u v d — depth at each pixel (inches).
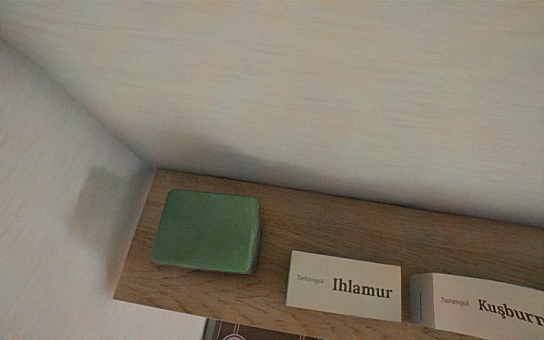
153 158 17.79
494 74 7.49
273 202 18.23
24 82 10.13
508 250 17.18
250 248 12.24
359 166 14.07
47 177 11.56
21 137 10.29
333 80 8.71
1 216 10.17
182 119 12.55
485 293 13.72
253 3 6.75
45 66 10.47
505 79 7.59
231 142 13.89
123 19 7.81
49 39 9.07
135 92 11.15
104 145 14.79
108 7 7.51
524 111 8.61
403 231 17.60
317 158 14.00
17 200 10.53
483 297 13.65
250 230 12.49
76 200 13.35
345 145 12.33
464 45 6.84
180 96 10.90
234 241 12.31
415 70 7.85
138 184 18.64
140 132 14.52
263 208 18.08
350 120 10.53
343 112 10.14
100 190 14.99
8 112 9.80
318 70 8.42
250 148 14.18
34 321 12.39
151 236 17.37
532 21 6.14
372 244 17.28
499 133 9.80
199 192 13.20
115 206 16.51
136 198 18.66
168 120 12.85
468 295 13.68
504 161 11.44
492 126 9.51
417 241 17.37
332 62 8.05
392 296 13.66
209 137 13.77
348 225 17.71
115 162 15.92
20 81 10.01
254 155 14.90
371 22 6.71
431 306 13.70
